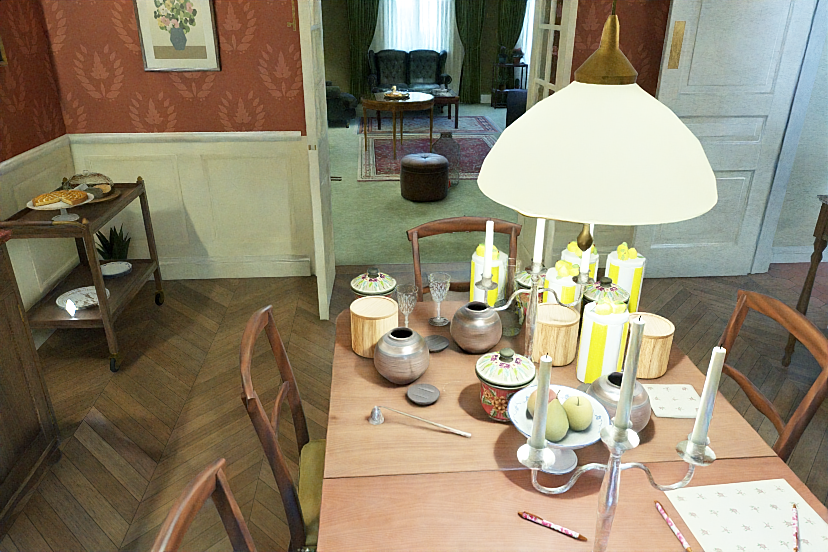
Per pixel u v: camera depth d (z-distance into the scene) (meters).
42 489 2.326
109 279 3.447
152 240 3.583
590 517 1.236
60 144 3.566
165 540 0.945
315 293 3.904
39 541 2.102
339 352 1.818
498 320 1.783
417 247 2.349
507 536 1.191
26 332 2.236
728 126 3.735
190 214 3.942
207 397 2.871
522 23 10.795
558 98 1.023
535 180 0.962
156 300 3.694
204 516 2.205
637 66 3.767
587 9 3.613
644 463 1.382
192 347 3.288
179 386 2.953
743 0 3.445
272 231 4.029
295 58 3.606
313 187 3.244
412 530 1.204
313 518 1.607
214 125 3.728
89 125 3.675
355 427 1.497
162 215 3.932
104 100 3.624
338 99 8.800
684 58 3.552
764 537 1.189
